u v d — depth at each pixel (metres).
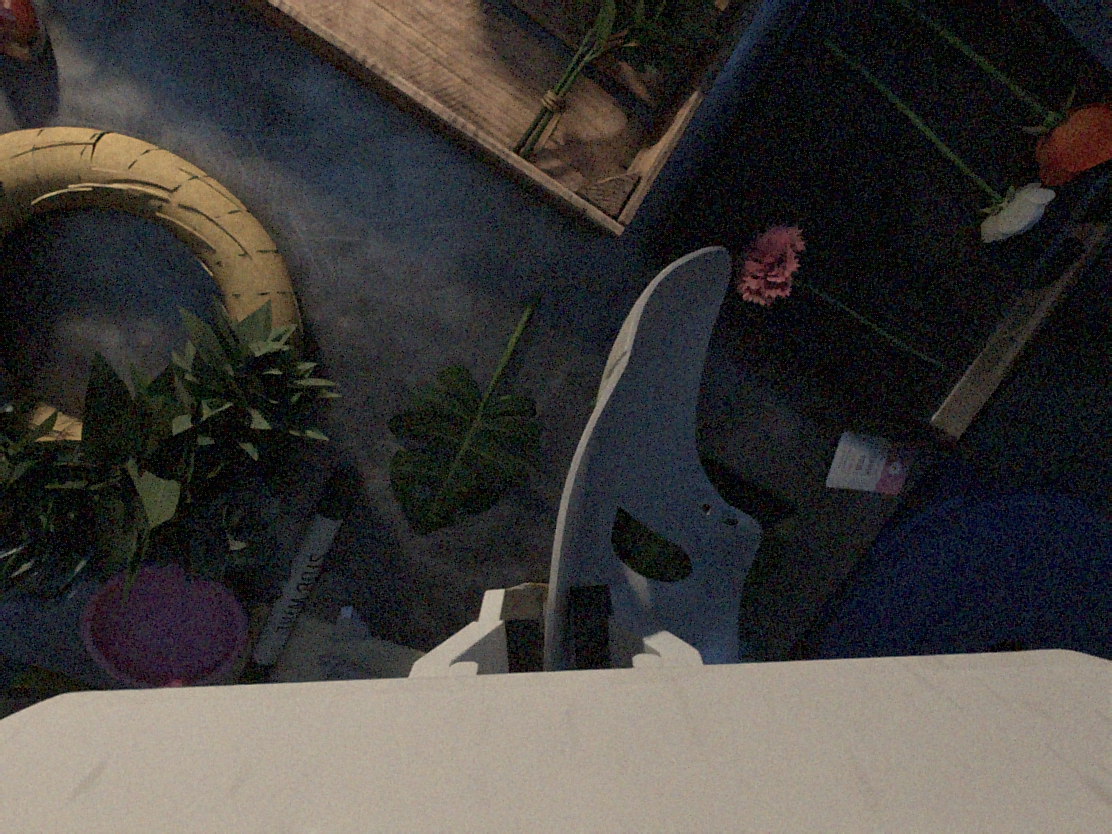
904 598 0.850
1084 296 1.417
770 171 0.480
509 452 0.518
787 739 0.086
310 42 0.374
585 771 0.083
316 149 0.427
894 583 0.857
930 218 0.513
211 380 0.365
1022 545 0.856
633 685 0.099
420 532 0.526
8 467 0.382
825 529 0.596
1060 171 0.488
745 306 0.508
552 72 0.429
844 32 0.458
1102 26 1.409
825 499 0.585
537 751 0.087
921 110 0.485
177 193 0.381
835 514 0.592
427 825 0.076
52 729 0.098
